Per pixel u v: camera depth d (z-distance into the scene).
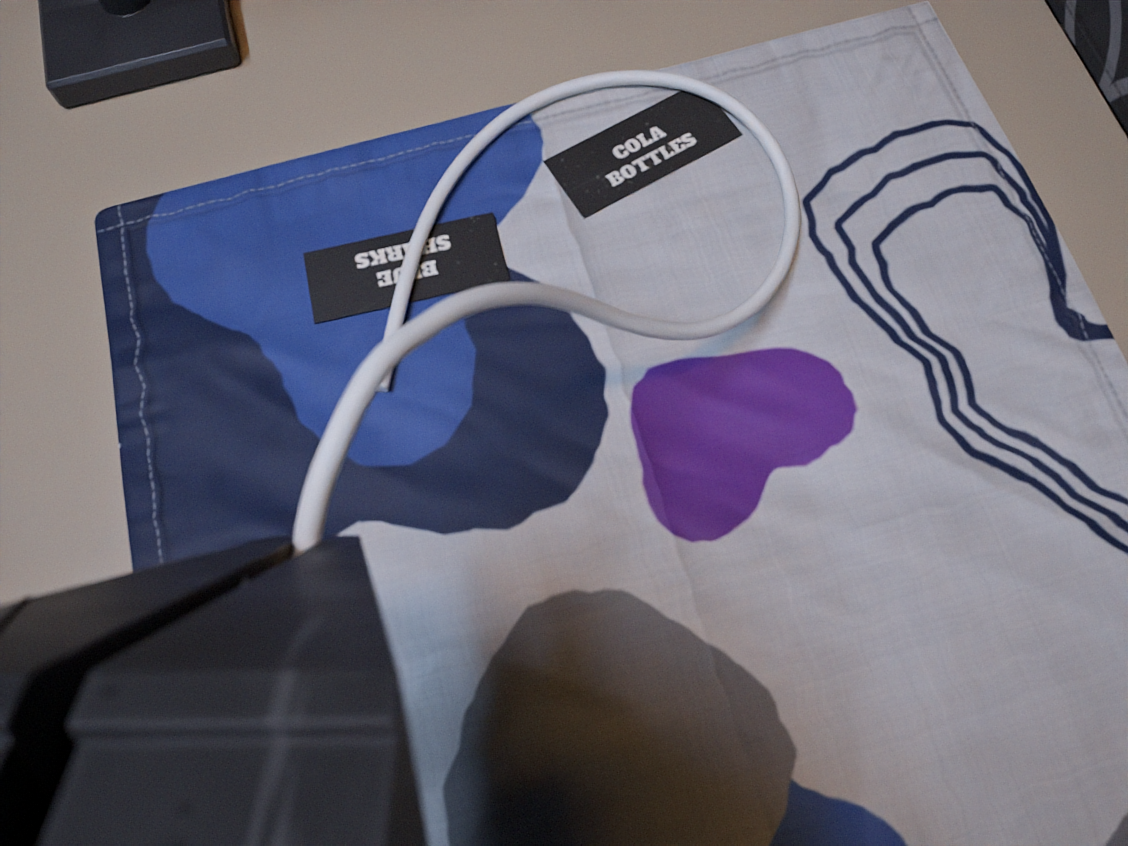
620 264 0.278
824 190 0.285
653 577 0.246
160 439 0.261
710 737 0.232
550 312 0.273
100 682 0.074
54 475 0.259
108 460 0.260
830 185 0.286
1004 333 0.268
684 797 0.227
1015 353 0.266
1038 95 0.298
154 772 0.070
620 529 0.250
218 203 0.288
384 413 0.263
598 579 0.246
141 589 0.111
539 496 0.254
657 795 0.227
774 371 0.265
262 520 0.253
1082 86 0.299
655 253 0.279
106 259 0.282
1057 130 0.293
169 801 0.068
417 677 0.238
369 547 0.250
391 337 0.159
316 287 0.276
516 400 0.263
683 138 0.291
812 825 0.224
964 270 0.275
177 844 0.066
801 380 0.264
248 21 0.313
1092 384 0.262
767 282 0.263
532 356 0.268
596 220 0.283
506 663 0.239
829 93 0.298
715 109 0.295
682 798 0.227
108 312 0.275
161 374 0.268
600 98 0.299
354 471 0.257
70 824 0.067
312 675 0.074
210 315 0.274
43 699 0.076
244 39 0.311
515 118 0.292
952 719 0.232
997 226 0.280
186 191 0.289
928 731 0.231
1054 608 0.241
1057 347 0.266
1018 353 0.266
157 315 0.275
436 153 0.292
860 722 0.232
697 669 0.237
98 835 0.066
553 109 0.297
